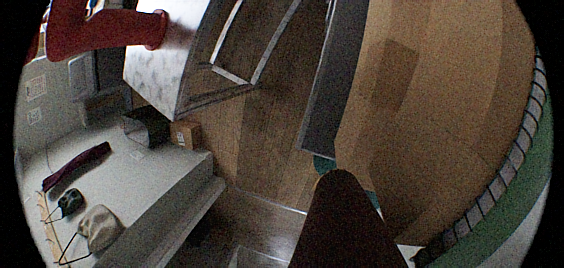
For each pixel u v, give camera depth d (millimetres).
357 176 122
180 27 271
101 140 915
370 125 105
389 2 70
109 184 638
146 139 1135
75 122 785
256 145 1185
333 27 151
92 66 520
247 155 1240
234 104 1098
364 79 120
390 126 101
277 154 1174
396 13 69
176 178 951
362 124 107
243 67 981
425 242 50
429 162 52
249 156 1239
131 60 339
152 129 1043
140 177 823
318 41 821
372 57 105
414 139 68
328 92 183
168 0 243
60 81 441
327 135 203
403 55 79
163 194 797
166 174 947
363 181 123
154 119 1051
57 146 486
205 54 995
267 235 1637
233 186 1420
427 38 64
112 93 1285
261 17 824
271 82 983
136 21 193
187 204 1051
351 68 165
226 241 1682
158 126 1096
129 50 327
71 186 403
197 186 1209
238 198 1474
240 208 1533
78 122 832
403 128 82
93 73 546
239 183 1385
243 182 1367
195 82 1100
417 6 60
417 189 54
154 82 347
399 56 81
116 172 747
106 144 826
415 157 63
